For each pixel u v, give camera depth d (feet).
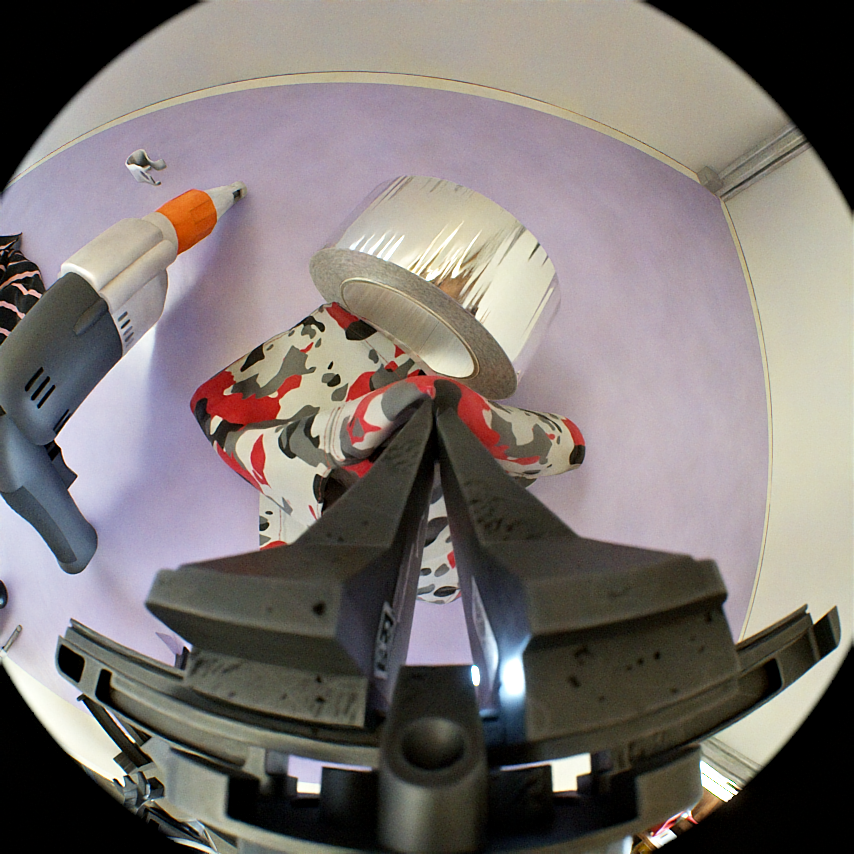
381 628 0.171
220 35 0.518
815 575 0.682
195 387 0.738
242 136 0.782
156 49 0.442
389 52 0.769
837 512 0.638
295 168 0.802
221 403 0.691
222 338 0.754
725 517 0.952
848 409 0.617
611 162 0.975
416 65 0.838
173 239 0.562
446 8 0.554
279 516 0.746
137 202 0.722
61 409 0.395
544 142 0.932
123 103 0.633
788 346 0.921
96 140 0.678
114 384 0.700
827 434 0.729
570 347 0.880
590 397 0.880
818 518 0.734
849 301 0.541
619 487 0.880
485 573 0.179
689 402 0.941
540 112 0.948
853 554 0.507
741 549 0.966
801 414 0.871
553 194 0.914
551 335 0.874
